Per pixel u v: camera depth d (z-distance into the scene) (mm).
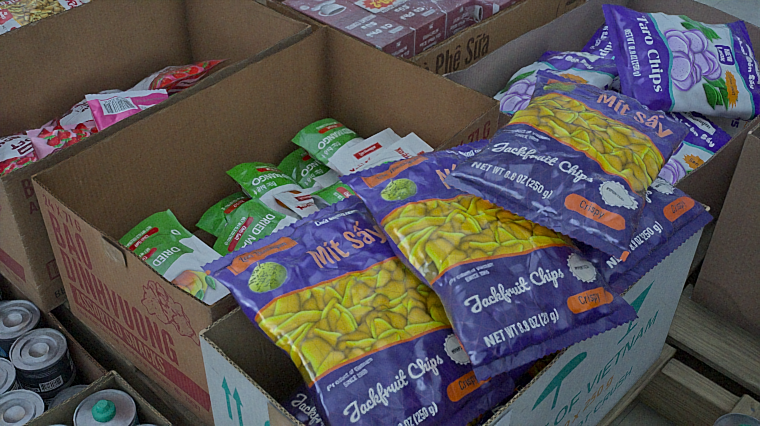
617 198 965
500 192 976
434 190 1011
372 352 921
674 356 1443
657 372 1315
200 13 1734
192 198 1447
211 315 1005
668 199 1083
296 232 1021
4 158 1421
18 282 1372
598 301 950
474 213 979
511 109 1588
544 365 1215
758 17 2476
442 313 973
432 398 913
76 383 1361
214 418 1048
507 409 894
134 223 1368
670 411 1356
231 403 979
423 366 920
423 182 1018
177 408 1214
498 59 1642
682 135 1110
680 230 1091
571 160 993
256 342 1043
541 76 1194
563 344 926
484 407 944
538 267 944
